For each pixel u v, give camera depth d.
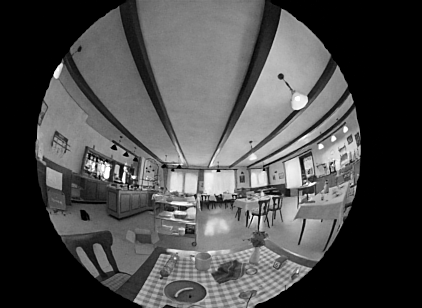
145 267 0.198
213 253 0.405
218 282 0.147
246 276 0.148
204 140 3.416
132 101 1.669
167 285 0.112
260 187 6.722
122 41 0.490
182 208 4.348
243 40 0.645
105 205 2.265
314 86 0.705
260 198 2.443
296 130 2.279
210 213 3.866
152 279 0.130
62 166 0.731
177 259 0.313
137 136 3.155
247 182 6.976
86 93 0.910
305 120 1.718
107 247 0.223
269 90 1.319
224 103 1.821
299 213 0.755
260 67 0.875
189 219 1.622
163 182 6.996
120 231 1.205
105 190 2.579
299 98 0.784
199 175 7.026
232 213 3.621
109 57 0.627
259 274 0.129
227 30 0.557
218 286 0.122
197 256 0.316
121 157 4.289
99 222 1.076
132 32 0.386
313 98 0.881
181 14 0.354
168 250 0.412
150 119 2.313
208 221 2.829
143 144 3.826
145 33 0.519
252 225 2.036
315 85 0.665
